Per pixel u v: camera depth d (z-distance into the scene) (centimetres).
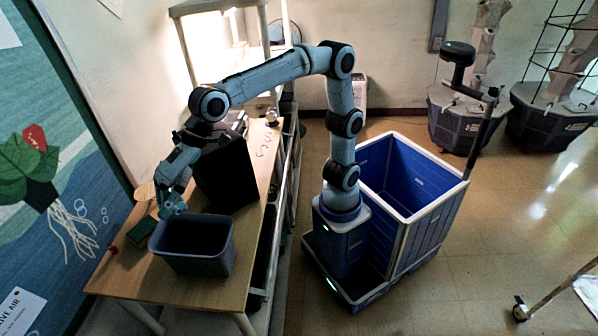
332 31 260.2
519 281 150.0
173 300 69.3
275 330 138.0
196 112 60.7
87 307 77.5
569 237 167.8
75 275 74.3
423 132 281.0
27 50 61.5
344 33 260.2
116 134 96.2
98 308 80.7
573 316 132.3
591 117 194.5
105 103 90.3
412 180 165.7
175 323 105.1
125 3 97.5
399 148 165.7
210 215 73.3
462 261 166.0
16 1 59.2
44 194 66.1
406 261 139.6
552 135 212.5
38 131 64.6
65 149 72.8
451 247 175.1
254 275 117.0
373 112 310.8
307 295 161.9
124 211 97.8
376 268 149.4
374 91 295.3
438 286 155.8
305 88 301.1
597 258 92.2
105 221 87.9
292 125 204.4
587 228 171.5
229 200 88.3
